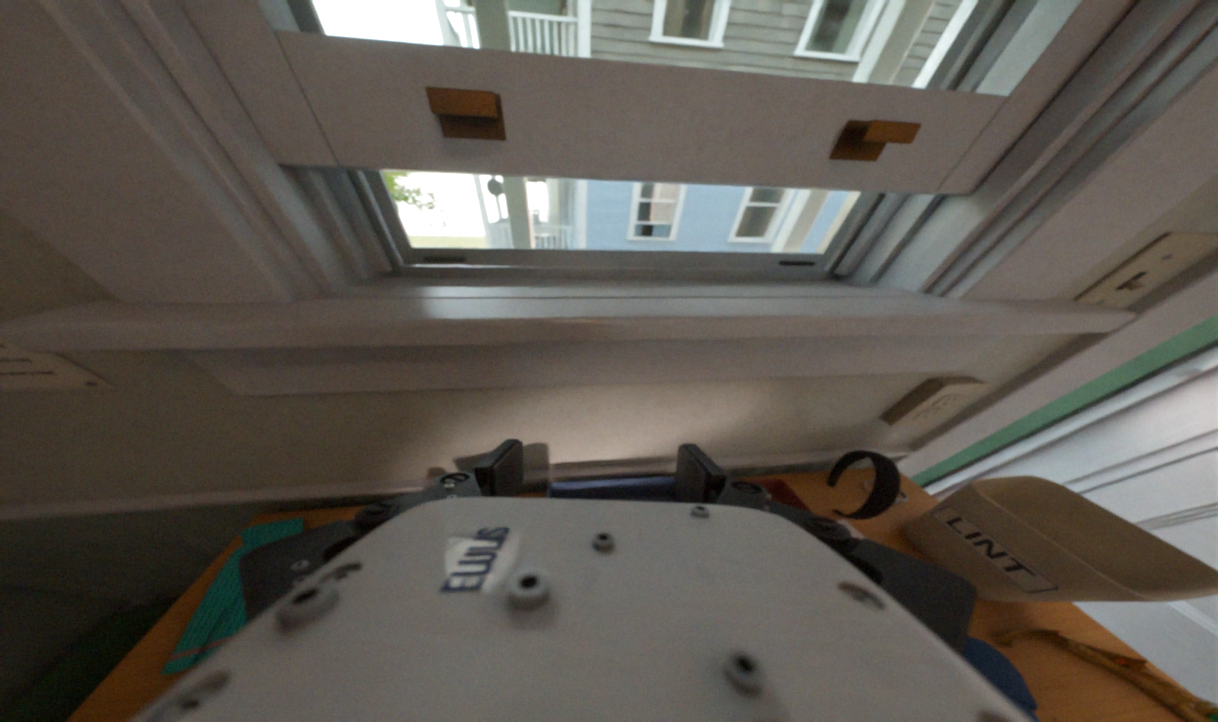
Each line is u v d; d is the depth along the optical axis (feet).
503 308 0.783
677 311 0.804
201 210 0.608
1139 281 1.074
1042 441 3.622
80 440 1.137
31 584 2.162
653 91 0.677
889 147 0.807
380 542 0.186
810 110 0.732
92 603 2.498
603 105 0.686
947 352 1.207
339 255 0.934
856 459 1.705
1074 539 1.219
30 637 2.203
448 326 0.705
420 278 1.193
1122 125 0.701
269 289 0.739
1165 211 0.835
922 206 1.071
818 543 0.196
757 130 0.750
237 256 0.677
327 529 0.262
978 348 1.209
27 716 2.039
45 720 2.100
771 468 1.995
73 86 0.473
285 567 0.215
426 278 1.196
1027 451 3.763
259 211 0.684
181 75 0.536
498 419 1.308
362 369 0.960
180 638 1.106
